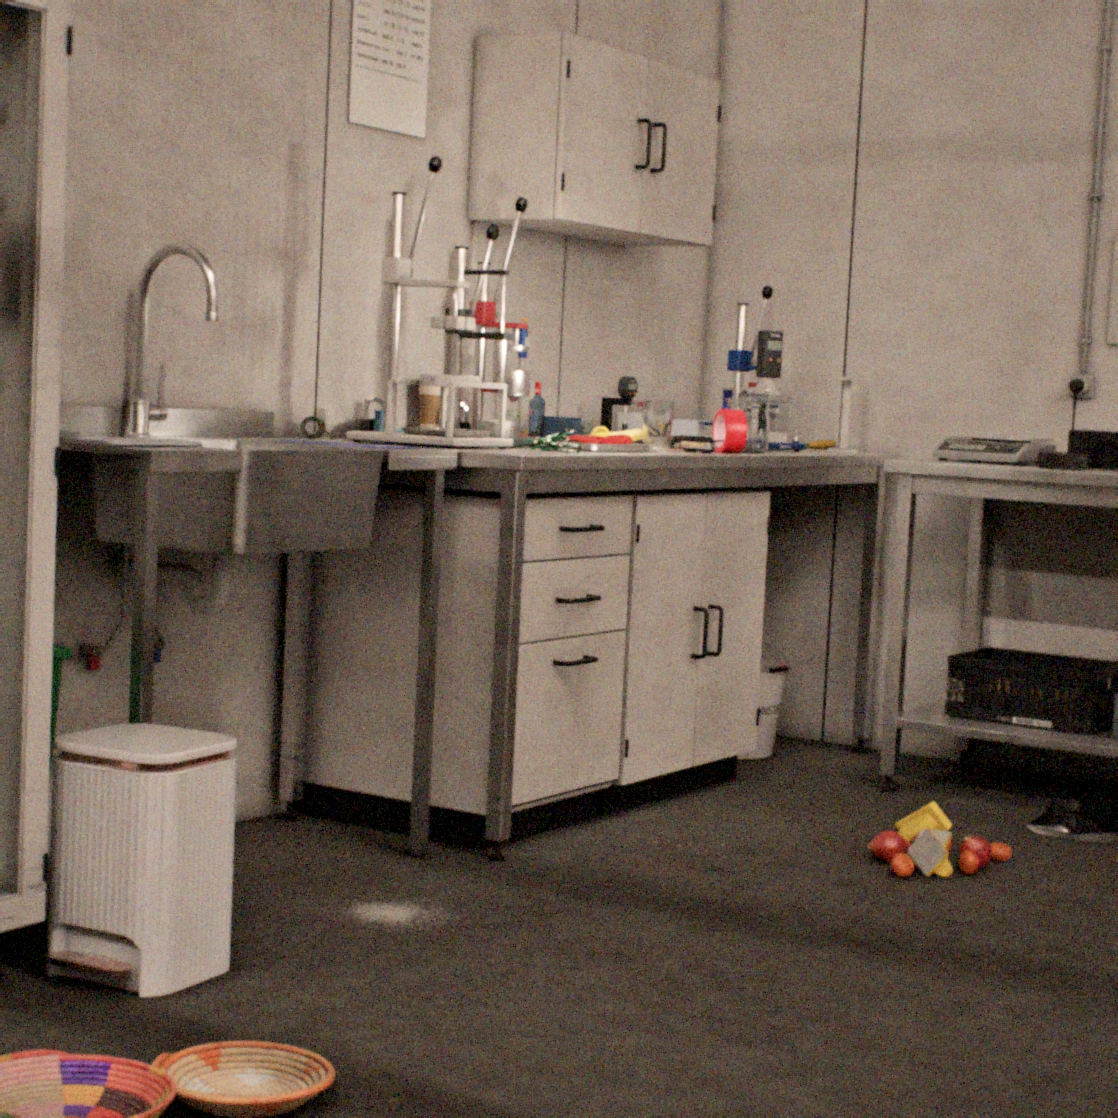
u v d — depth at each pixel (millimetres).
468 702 4553
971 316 5928
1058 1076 3198
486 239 5359
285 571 4790
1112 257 5702
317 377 4831
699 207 5721
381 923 3905
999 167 5864
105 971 3354
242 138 4541
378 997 3436
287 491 3965
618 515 4833
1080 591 5791
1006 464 5473
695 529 5156
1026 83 5811
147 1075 2855
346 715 4739
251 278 4605
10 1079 2847
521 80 5168
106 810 3373
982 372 5917
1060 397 5798
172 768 3370
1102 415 5736
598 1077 3089
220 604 4172
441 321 4578
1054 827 5036
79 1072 2886
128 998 3364
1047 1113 3027
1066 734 5318
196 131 4417
